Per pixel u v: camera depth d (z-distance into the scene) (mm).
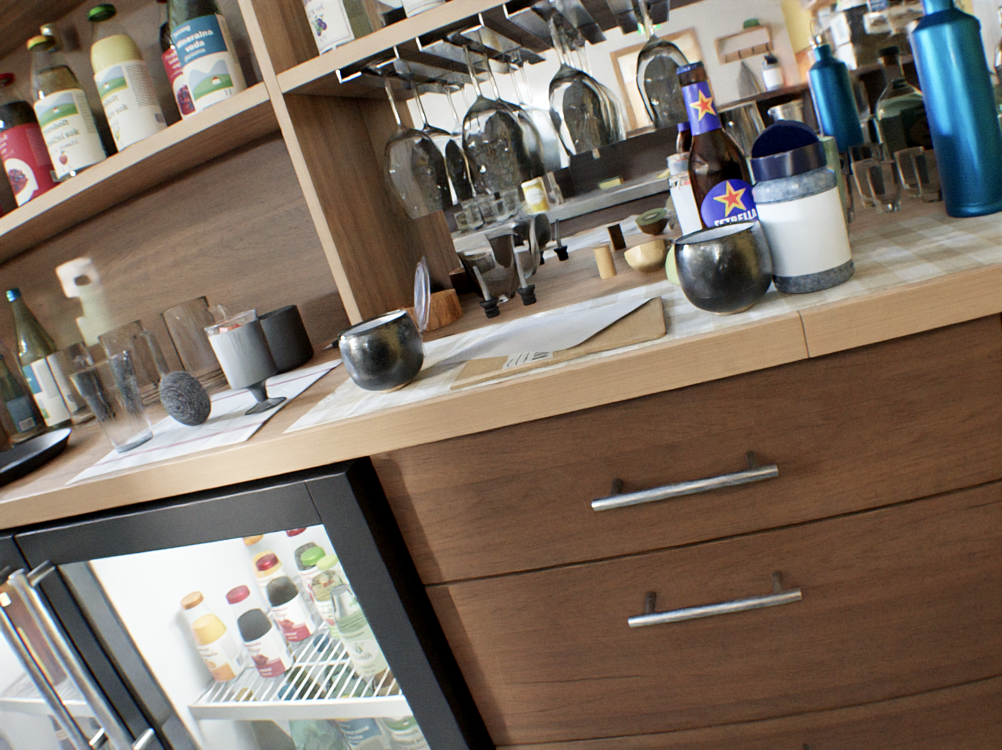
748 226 630
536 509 700
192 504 748
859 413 604
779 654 701
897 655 675
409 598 749
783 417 619
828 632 681
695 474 654
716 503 659
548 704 783
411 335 722
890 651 675
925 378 581
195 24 930
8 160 1077
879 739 714
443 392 675
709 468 649
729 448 639
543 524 704
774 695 720
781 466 634
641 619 668
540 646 756
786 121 603
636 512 679
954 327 562
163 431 935
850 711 709
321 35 889
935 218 730
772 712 728
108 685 903
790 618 684
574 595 725
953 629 653
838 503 635
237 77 976
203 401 874
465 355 778
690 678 732
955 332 563
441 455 701
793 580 670
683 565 688
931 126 687
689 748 767
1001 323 562
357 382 724
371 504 724
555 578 722
